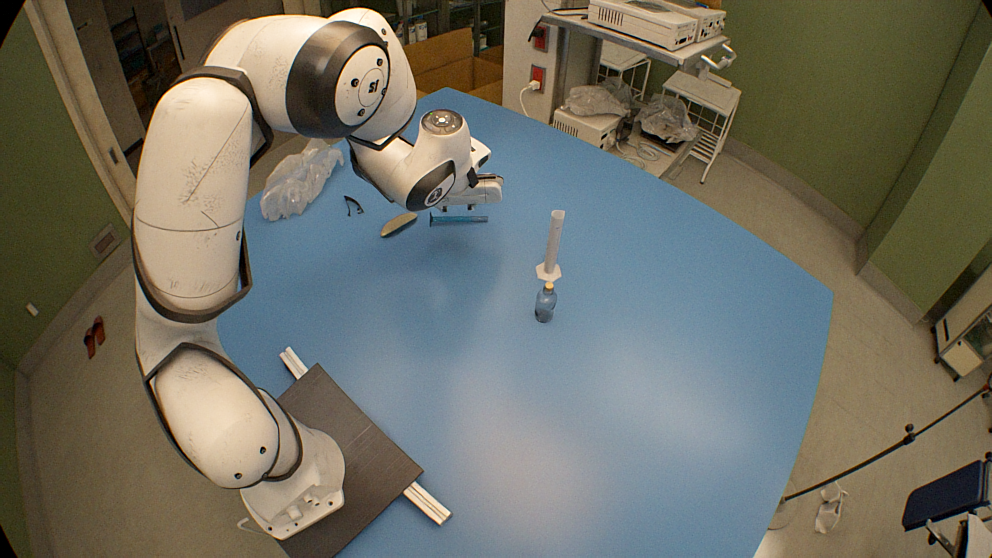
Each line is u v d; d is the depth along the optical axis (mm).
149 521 944
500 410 710
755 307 861
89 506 858
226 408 271
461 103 1388
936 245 1281
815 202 2226
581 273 908
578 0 1269
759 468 620
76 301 1471
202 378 279
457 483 624
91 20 1468
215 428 255
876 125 1523
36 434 947
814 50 1579
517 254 936
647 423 694
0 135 591
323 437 590
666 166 1441
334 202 1041
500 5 2861
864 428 1286
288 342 774
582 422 698
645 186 1116
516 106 1668
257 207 1036
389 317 823
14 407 857
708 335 812
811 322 834
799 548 1002
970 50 613
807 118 1923
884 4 973
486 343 794
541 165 1152
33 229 1003
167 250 216
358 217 1004
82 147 1156
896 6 914
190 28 2568
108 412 1200
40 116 792
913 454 1125
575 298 865
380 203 1037
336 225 986
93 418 1152
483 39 3163
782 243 2036
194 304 248
